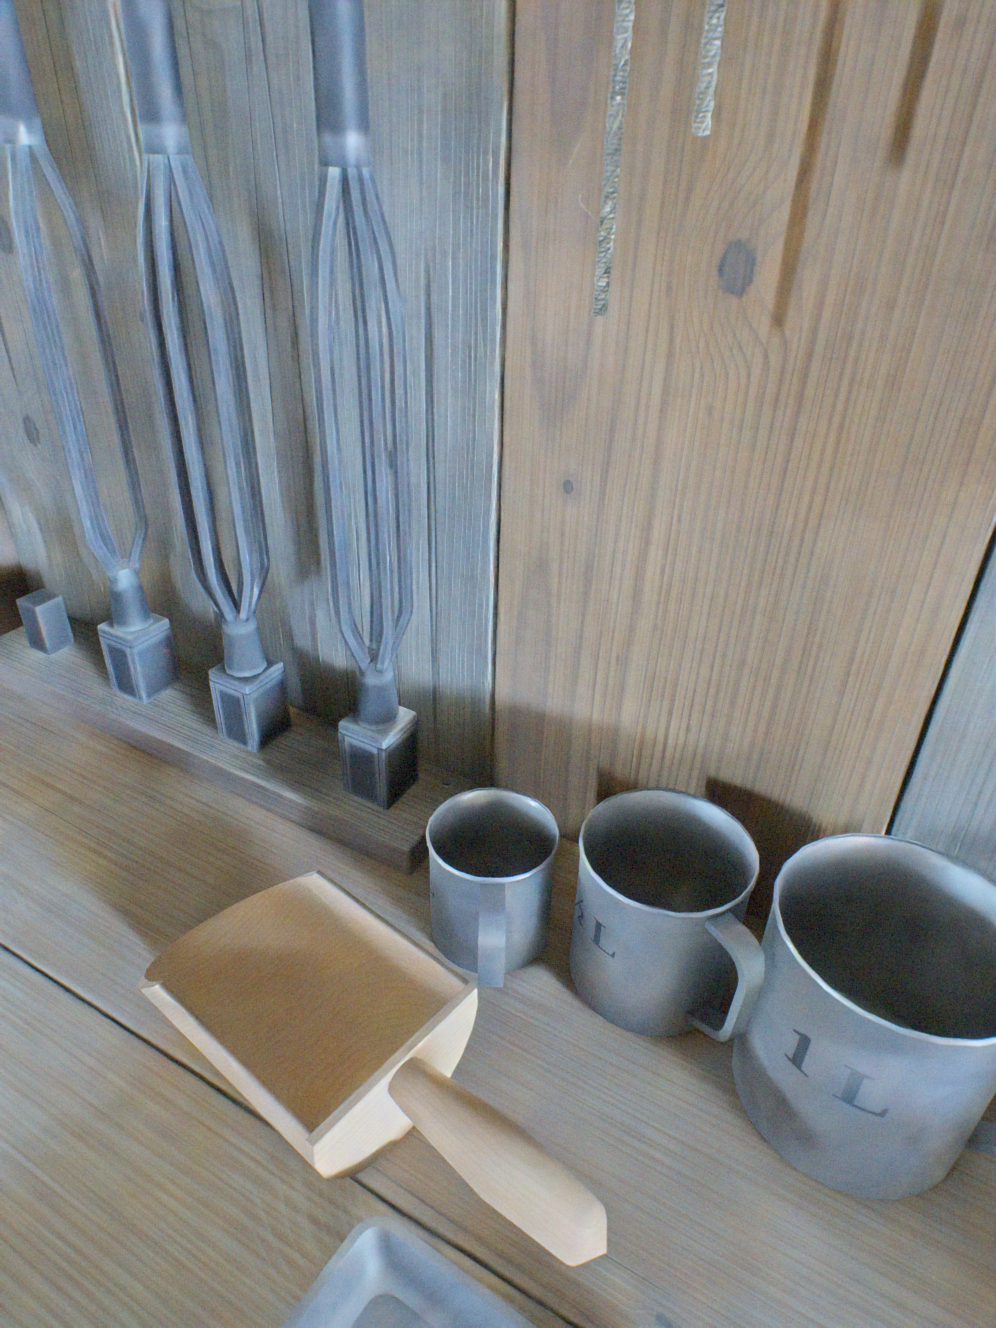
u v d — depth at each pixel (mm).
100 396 610
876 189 330
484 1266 366
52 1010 456
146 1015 456
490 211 409
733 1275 361
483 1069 435
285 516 572
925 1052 331
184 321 538
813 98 327
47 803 589
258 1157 396
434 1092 365
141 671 633
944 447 359
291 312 494
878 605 403
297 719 635
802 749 458
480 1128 350
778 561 417
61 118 513
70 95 502
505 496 479
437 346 456
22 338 624
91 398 616
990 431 348
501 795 501
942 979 430
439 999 426
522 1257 365
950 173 317
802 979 357
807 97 328
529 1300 352
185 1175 388
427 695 582
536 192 395
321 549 569
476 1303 333
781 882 393
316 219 398
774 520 409
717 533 426
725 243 365
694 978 431
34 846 555
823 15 315
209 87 454
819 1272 363
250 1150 398
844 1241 373
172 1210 376
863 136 325
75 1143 399
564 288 409
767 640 439
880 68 313
